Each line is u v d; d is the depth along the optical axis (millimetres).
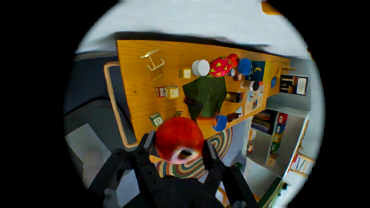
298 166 1695
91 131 522
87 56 565
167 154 138
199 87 581
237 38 544
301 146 1529
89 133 518
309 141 1508
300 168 1666
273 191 1544
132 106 422
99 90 735
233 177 115
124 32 359
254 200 93
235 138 1992
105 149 581
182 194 86
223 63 523
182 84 521
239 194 100
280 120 1575
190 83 543
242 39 562
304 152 1591
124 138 490
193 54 513
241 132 2066
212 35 491
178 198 82
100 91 740
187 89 542
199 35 486
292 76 1188
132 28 335
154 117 446
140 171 91
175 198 81
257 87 724
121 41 344
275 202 2119
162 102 488
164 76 463
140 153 110
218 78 643
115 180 87
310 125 1469
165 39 519
